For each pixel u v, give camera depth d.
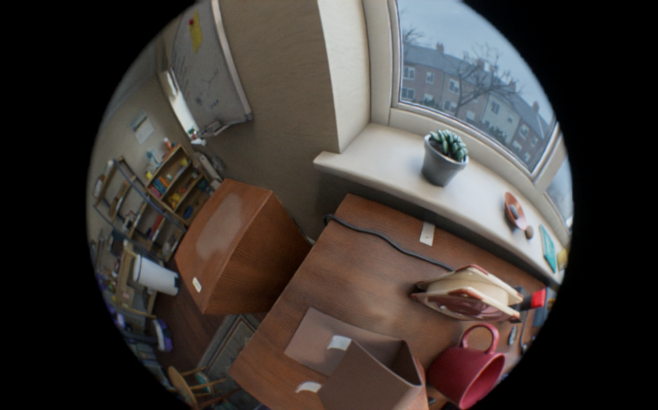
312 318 0.150
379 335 0.124
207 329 0.648
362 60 0.170
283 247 0.310
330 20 0.066
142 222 0.732
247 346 0.122
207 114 0.352
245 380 0.073
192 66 0.134
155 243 0.973
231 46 0.102
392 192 0.203
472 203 0.151
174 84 0.387
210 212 0.232
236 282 0.186
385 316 0.142
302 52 0.112
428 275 0.161
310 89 0.166
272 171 0.466
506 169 0.142
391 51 0.146
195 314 0.723
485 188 0.160
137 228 0.633
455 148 0.122
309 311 0.157
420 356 0.088
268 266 0.269
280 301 0.171
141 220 0.712
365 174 0.212
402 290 0.159
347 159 0.239
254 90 0.202
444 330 0.102
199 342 0.520
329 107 0.181
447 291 0.077
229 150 0.549
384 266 0.184
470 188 0.167
